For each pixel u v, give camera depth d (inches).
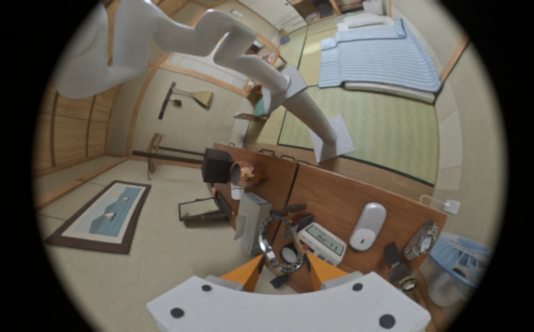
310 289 7.73
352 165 30.38
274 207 13.78
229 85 58.21
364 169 27.24
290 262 9.57
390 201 5.04
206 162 19.37
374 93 22.23
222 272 10.47
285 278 10.13
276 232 13.52
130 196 11.78
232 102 64.50
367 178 26.24
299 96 16.33
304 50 45.35
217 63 8.96
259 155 16.98
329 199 9.17
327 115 37.61
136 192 14.42
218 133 65.25
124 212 7.50
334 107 35.31
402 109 14.88
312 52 41.03
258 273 3.42
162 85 29.79
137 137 29.13
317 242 6.83
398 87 12.52
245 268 3.14
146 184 19.65
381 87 17.94
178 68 31.15
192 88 43.76
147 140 34.63
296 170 12.47
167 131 42.60
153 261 5.68
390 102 18.07
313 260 3.43
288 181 12.74
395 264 1.98
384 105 20.23
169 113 40.06
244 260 14.23
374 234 5.03
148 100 27.30
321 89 39.14
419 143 11.55
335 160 34.93
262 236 4.14
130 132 24.34
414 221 2.80
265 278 11.40
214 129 62.65
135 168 23.85
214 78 49.73
